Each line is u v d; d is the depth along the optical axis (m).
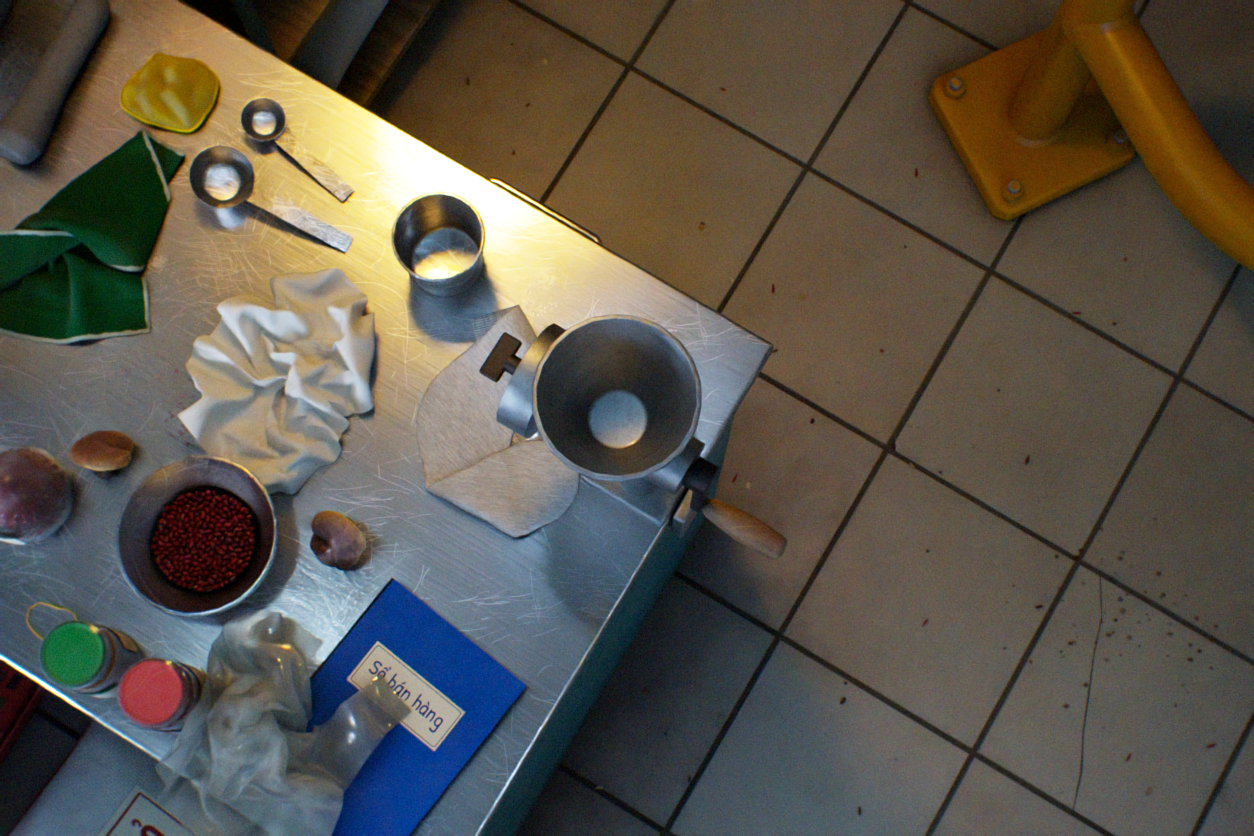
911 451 2.406
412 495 1.559
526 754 1.509
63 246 1.592
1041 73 2.295
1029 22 2.550
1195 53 2.539
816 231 2.478
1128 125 2.122
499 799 1.501
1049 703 2.329
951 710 2.327
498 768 1.505
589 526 1.552
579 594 1.539
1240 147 2.507
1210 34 2.546
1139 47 2.110
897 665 2.340
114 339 1.591
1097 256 2.469
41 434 1.571
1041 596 2.361
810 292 2.457
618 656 2.226
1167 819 2.296
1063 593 2.363
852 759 2.313
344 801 1.485
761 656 2.343
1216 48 2.541
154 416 1.575
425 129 2.512
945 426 2.414
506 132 2.511
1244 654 2.345
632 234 2.477
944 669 2.339
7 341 1.590
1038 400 2.423
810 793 2.303
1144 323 2.448
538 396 1.313
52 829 2.176
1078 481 2.397
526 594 1.539
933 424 2.415
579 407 1.374
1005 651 2.345
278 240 1.612
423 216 1.578
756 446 2.407
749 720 2.324
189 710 1.451
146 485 1.514
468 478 1.551
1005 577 2.367
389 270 1.606
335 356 1.576
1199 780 2.307
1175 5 2.556
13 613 1.535
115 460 1.525
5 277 1.589
